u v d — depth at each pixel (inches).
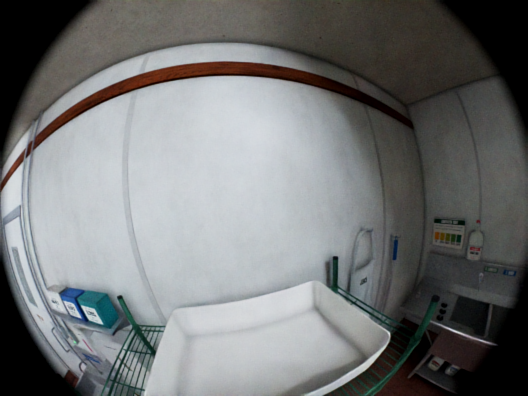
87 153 11.99
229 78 18.78
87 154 12.01
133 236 15.36
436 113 26.05
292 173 22.03
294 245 22.32
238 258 19.87
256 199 20.51
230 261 19.55
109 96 11.94
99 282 12.65
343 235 25.30
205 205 18.55
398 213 32.05
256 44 19.78
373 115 28.99
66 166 10.04
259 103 20.35
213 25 13.08
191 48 16.18
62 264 9.04
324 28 14.83
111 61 9.74
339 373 7.26
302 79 22.04
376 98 30.26
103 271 13.20
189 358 10.03
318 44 19.56
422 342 25.56
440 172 31.49
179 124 17.07
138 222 15.71
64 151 9.41
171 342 9.79
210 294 18.66
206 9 9.14
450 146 24.91
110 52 7.68
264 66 19.85
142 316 14.98
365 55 19.93
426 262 38.34
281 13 12.10
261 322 16.66
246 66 18.94
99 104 11.68
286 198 21.79
